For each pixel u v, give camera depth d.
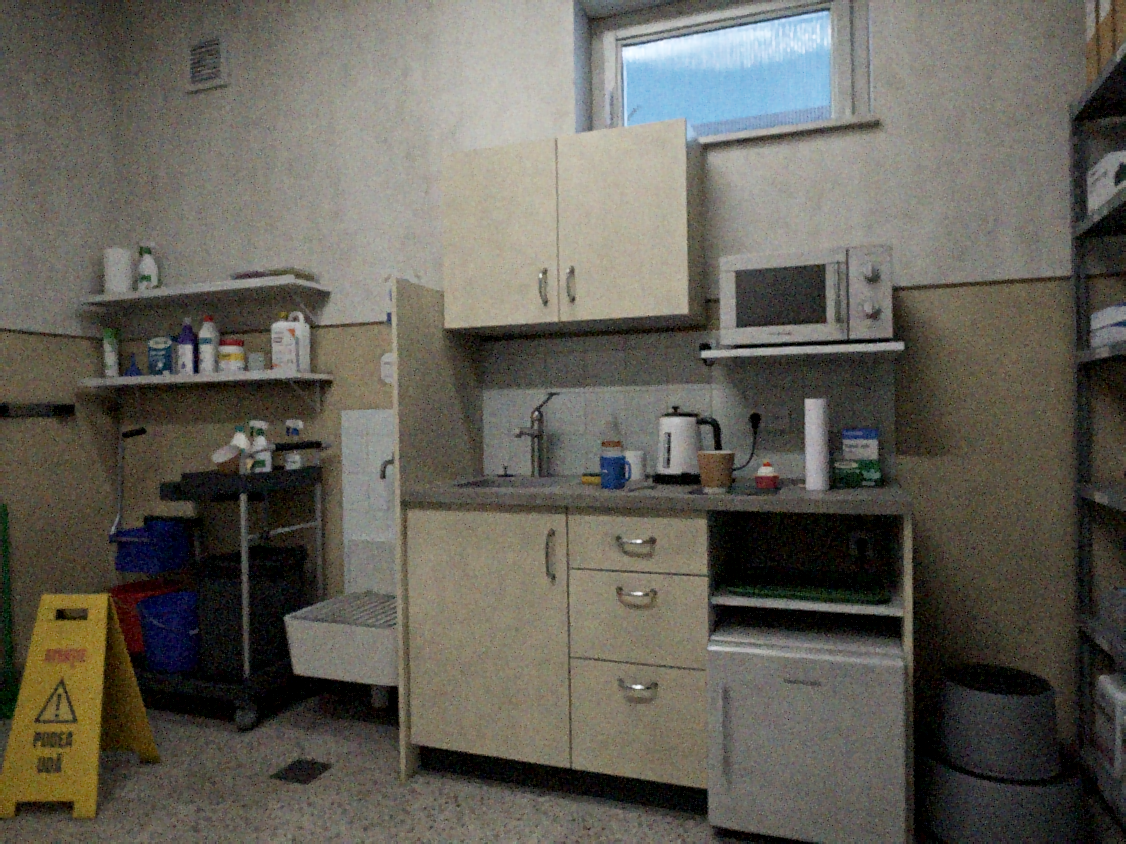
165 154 3.434
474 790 2.278
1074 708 2.239
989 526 2.312
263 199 3.245
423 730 2.353
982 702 1.920
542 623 2.210
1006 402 2.292
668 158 2.327
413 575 2.357
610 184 2.392
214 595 2.767
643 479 2.518
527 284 2.494
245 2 3.267
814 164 2.474
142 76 3.478
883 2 2.395
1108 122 2.191
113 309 3.537
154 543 3.123
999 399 2.298
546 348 2.797
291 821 2.114
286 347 2.998
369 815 2.142
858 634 2.038
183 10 3.389
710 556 2.079
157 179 3.453
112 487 3.521
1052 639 2.257
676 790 2.141
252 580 2.746
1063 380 2.239
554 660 2.199
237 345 3.120
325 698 3.048
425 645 2.346
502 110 2.854
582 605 2.167
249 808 2.187
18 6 3.127
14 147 3.110
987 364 2.308
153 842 2.013
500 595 2.256
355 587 3.062
